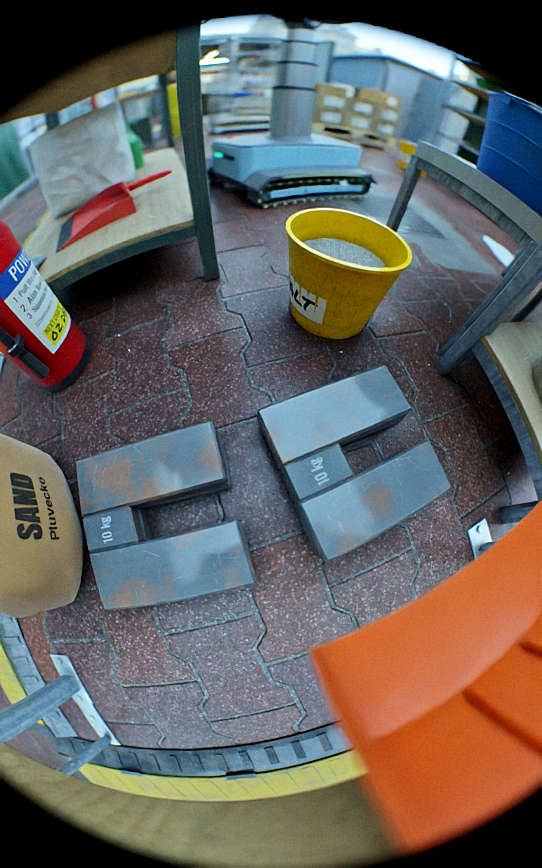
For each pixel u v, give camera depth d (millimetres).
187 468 364
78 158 273
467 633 121
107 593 303
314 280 375
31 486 281
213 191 737
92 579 358
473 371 521
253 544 397
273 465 433
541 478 311
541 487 313
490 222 981
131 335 498
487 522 420
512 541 172
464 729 56
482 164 196
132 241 373
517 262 241
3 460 245
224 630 354
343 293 377
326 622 364
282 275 568
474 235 812
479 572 162
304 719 303
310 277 374
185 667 327
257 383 476
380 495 367
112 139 277
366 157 1143
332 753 246
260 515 410
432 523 417
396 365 505
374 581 386
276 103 364
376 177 933
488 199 212
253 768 231
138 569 319
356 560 395
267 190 628
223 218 652
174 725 281
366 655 137
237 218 653
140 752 233
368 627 159
